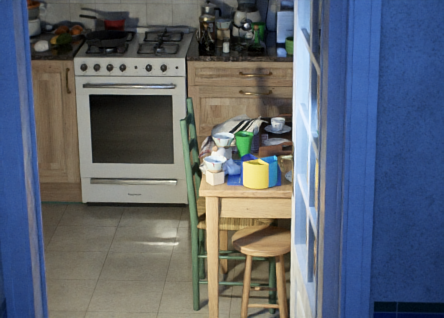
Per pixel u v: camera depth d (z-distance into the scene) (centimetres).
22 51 307.4
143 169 622.6
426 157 304.0
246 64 603.3
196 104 612.5
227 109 612.6
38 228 328.8
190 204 500.4
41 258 332.1
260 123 519.0
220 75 606.7
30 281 323.3
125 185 627.5
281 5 640.7
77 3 656.7
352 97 298.3
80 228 609.6
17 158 309.5
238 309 519.4
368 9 290.1
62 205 641.0
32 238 322.2
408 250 313.6
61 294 535.2
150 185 626.7
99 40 601.2
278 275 481.9
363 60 294.7
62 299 530.3
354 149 303.2
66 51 611.1
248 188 457.8
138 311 518.3
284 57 597.0
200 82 608.2
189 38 641.9
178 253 578.1
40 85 613.9
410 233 311.9
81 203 643.2
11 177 311.6
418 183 306.7
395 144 303.3
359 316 320.2
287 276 551.8
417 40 293.2
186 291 537.2
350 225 310.9
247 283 483.6
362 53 294.1
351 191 307.4
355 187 307.0
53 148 626.0
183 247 585.1
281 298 484.5
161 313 516.3
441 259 314.0
